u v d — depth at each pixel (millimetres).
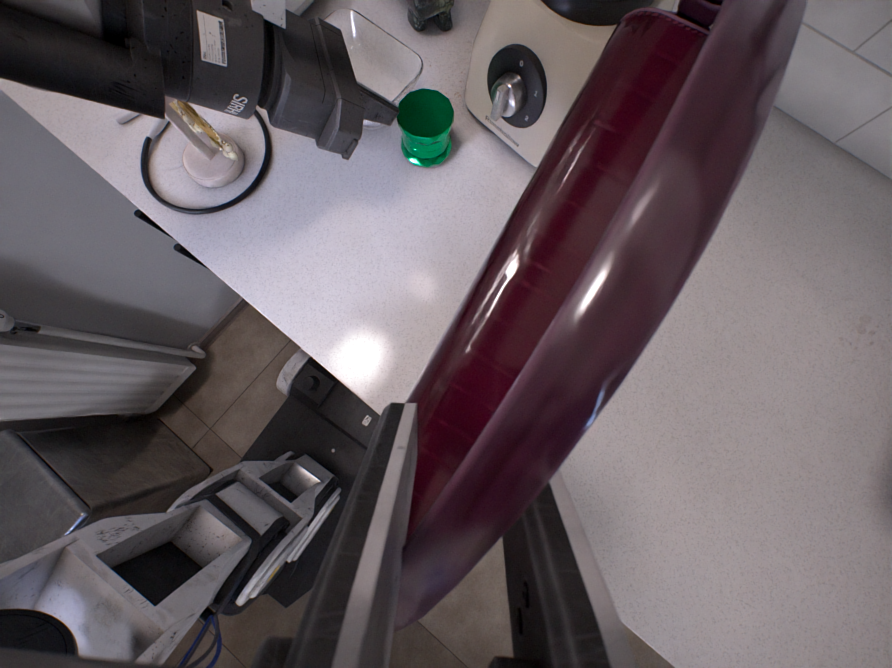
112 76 197
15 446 765
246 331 1279
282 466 772
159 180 402
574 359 51
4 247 615
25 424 876
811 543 337
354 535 52
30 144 557
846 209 405
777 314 380
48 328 696
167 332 1067
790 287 386
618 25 150
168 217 393
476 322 146
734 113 51
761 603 327
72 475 798
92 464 861
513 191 404
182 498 545
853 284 388
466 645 1099
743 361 370
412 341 370
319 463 1036
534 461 56
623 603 326
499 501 59
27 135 548
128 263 821
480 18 450
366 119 345
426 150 382
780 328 377
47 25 180
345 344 368
